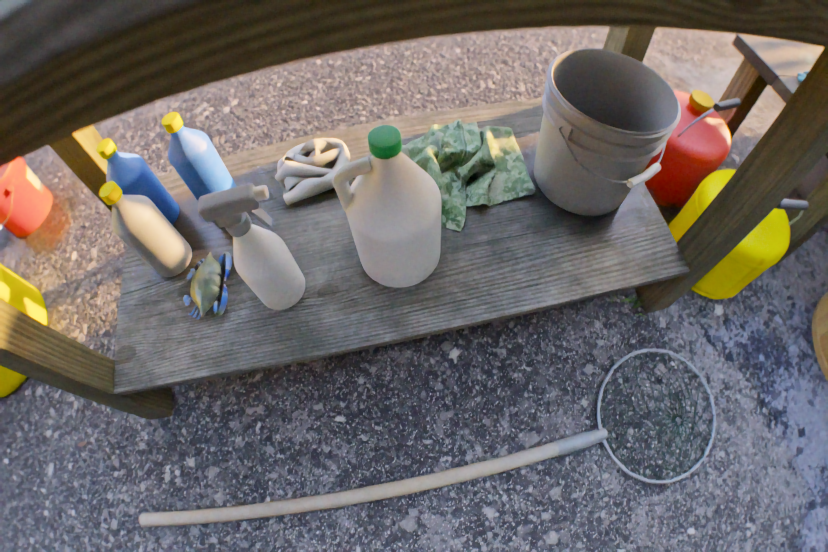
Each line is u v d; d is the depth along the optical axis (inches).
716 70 53.96
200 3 7.66
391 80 51.72
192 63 8.95
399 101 49.75
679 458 30.86
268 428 33.32
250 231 22.30
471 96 49.86
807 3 9.38
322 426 33.37
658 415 32.61
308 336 27.64
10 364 18.34
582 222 30.95
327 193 32.78
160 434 32.99
